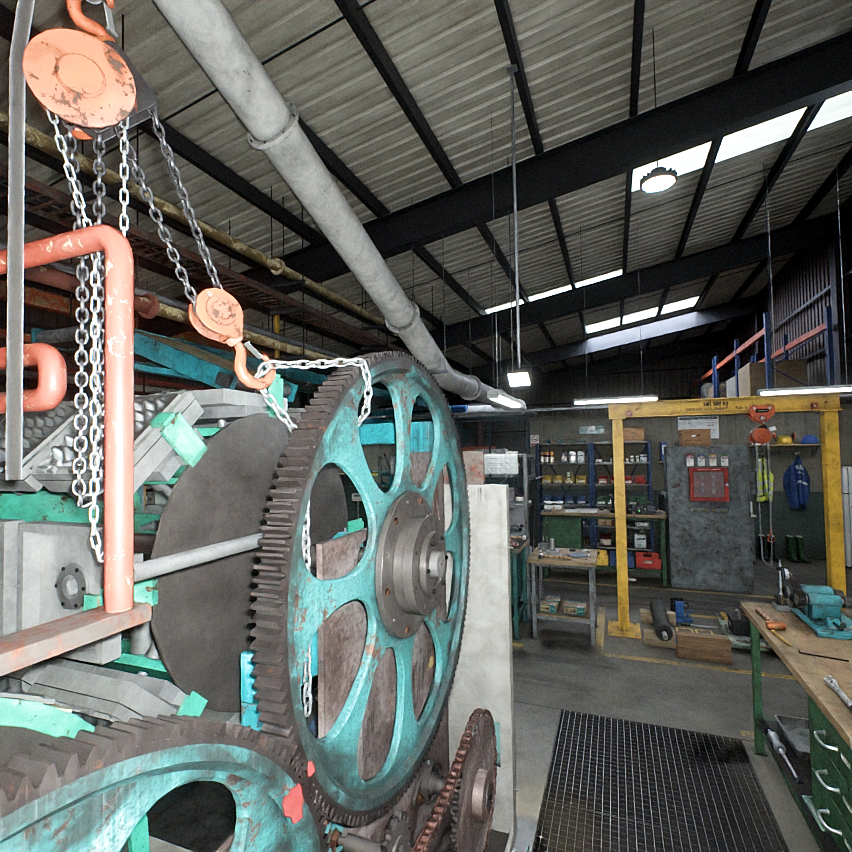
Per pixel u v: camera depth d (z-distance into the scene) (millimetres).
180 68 3873
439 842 2143
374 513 1345
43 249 919
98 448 951
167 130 4366
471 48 4166
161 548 1289
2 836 505
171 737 697
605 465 8652
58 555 1346
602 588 6219
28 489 1453
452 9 3787
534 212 7123
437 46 4088
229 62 2795
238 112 3066
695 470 6041
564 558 4558
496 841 2142
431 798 1978
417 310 5168
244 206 5766
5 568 1367
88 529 1245
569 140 5658
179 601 1337
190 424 1488
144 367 3070
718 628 4795
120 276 854
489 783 1907
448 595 2311
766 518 7777
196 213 5736
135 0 3345
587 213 7424
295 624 1003
